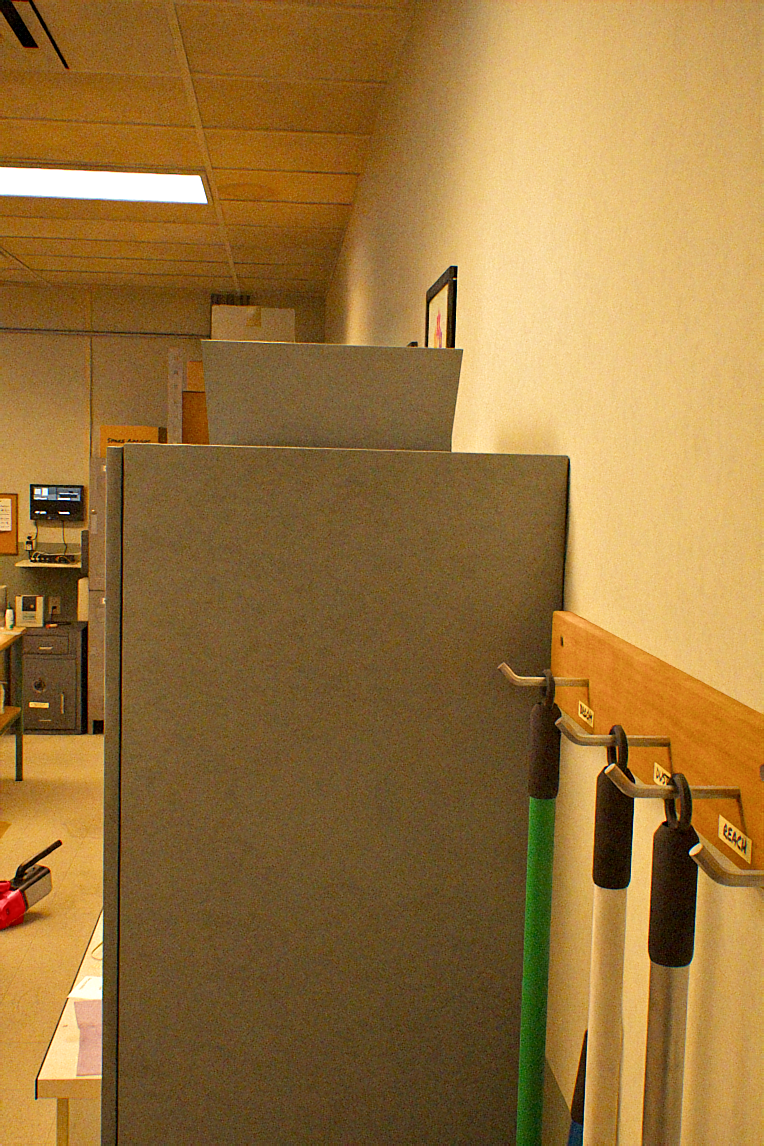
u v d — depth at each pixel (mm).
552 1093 1365
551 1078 1372
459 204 2224
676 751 899
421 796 1366
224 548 1326
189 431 3598
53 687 8475
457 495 1338
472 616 1351
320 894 1369
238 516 1324
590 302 1268
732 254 871
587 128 1296
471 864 1377
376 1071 1393
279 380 1401
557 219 1428
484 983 1391
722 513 881
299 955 1374
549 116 1483
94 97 3953
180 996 1369
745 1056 818
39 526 8831
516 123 1693
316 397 1407
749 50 847
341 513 1331
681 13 995
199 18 3206
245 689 1342
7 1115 3653
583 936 1245
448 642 1352
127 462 1310
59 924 5130
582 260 1306
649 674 967
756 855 747
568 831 1316
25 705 8473
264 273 7704
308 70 3614
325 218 5863
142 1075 1375
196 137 4423
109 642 1329
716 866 611
